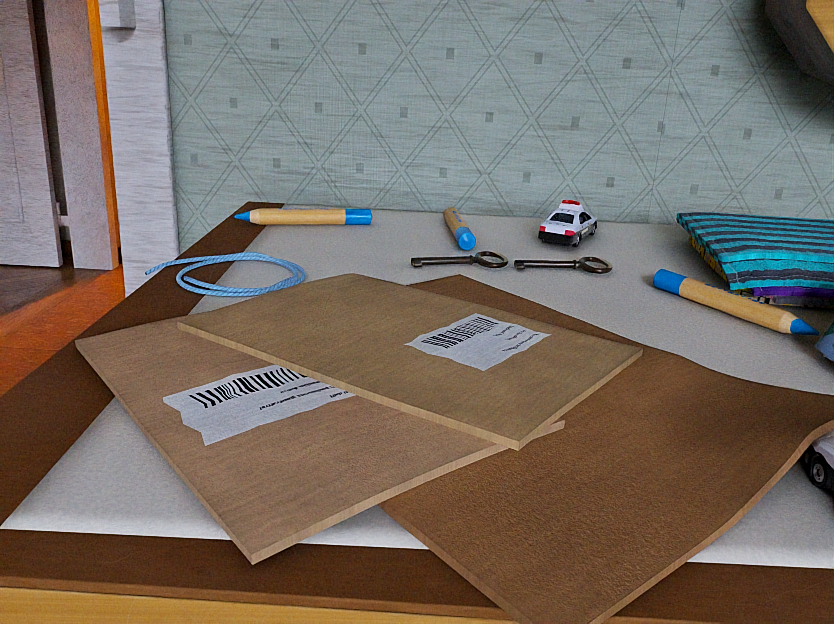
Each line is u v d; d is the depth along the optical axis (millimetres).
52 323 2502
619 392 362
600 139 764
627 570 241
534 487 284
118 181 784
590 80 744
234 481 273
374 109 761
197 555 244
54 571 234
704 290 508
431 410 316
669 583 243
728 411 346
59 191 3136
